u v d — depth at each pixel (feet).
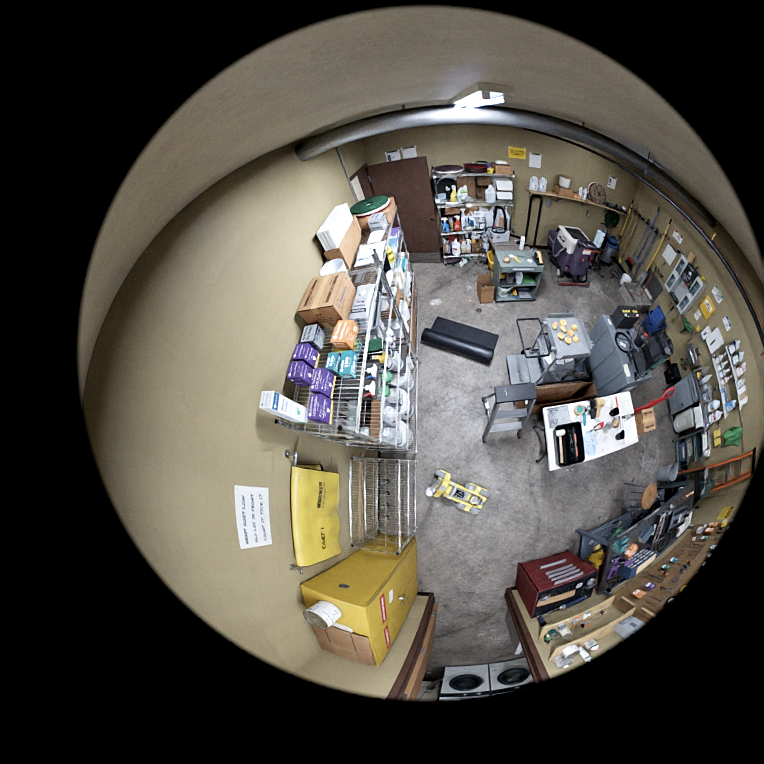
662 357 3.964
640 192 5.803
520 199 9.787
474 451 7.899
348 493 5.245
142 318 0.711
